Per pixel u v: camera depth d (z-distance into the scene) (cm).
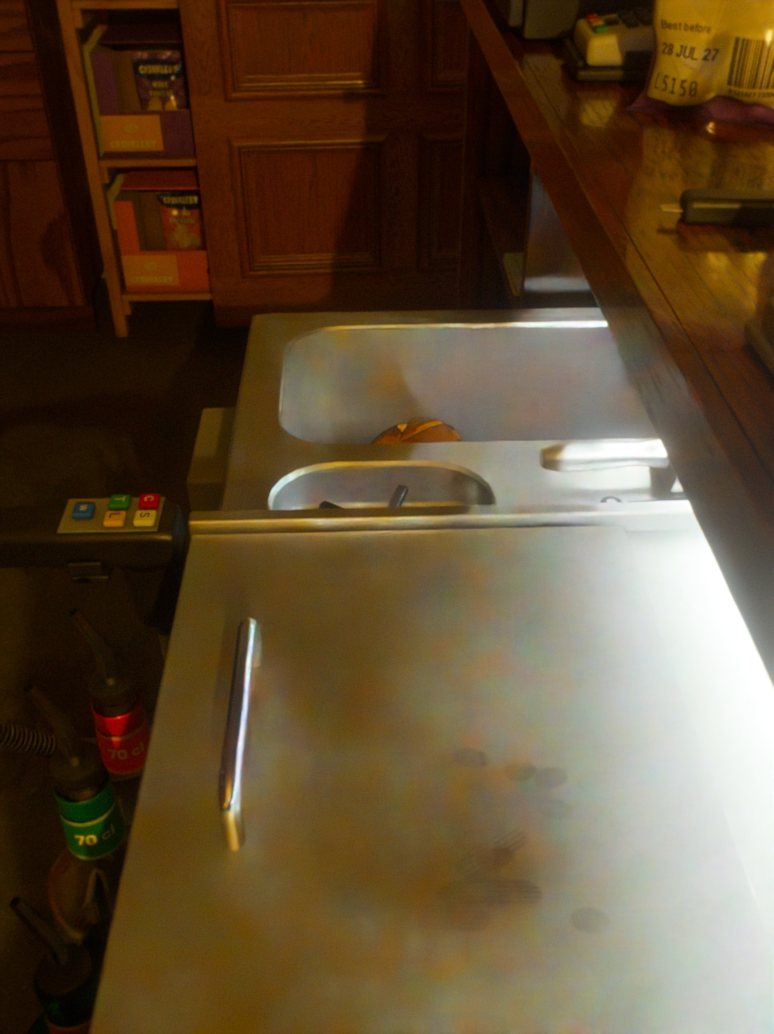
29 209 249.6
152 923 41.1
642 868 43.1
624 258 54.8
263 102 227.7
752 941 40.4
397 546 60.8
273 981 39.1
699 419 42.5
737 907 41.6
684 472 44.6
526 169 144.5
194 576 58.6
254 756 48.0
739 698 51.8
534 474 79.2
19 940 134.1
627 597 57.0
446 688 51.5
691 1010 38.2
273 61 223.8
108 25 261.7
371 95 227.0
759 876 43.5
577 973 39.3
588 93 81.9
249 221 242.4
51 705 52.8
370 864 43.3
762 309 49.7
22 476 221.2
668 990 38.8
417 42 222.9
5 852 144.9
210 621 55.5
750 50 71.1
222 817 42.7
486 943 40.4
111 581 192.7
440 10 219.6
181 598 57.1
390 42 222.4
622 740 48.7
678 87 74.8
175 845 44.1
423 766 47.5
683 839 44.2
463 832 44.5
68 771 54.7
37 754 95.3
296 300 256.4
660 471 78.5
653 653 53.4
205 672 52.4
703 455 42.1
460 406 105.0
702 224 58.3
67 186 252.1
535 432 106.9
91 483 218.9
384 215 243.2
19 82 232.1
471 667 52.6
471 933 40.7
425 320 101.0
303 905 41.7
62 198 248.4
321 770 47.3
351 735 49.0
